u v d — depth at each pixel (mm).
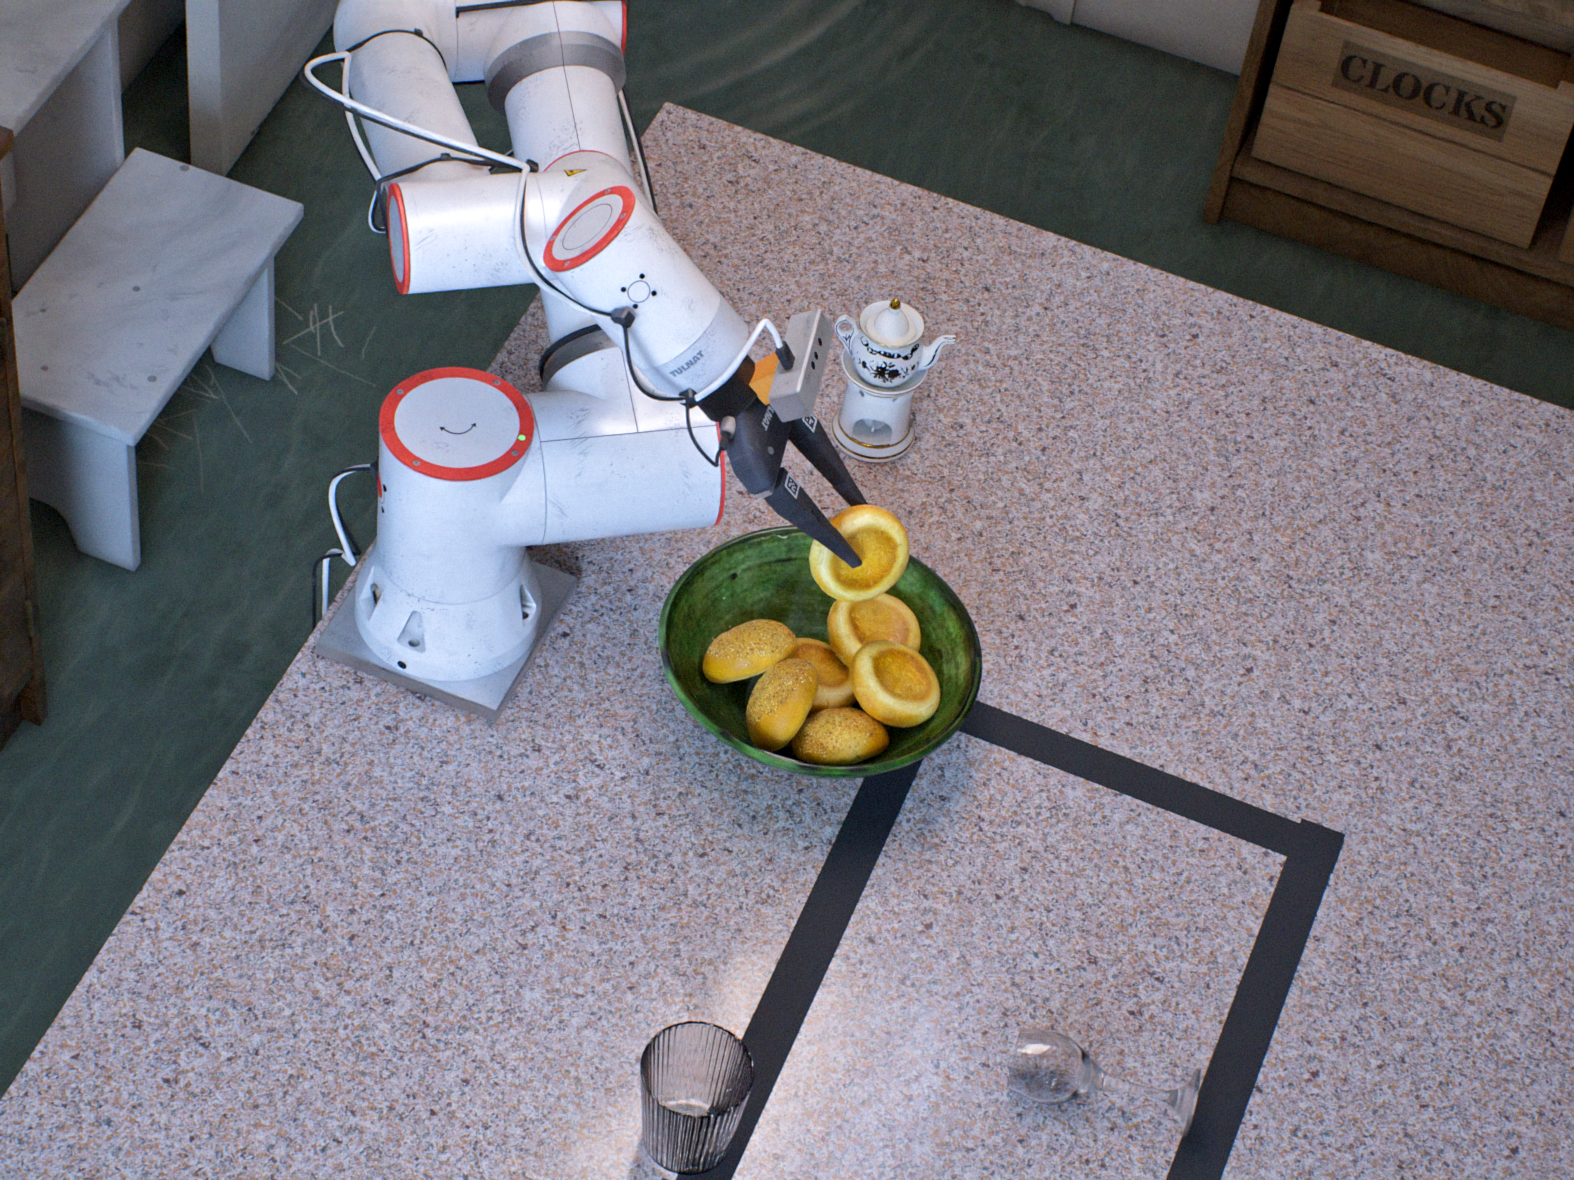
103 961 2431
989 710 2677
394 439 2495
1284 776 2663
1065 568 2789
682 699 2536
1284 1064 2478
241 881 2491
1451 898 2598
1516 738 2715
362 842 2526
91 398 3495
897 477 2839
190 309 3598
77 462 3576
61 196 3800
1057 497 2843
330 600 3675
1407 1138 2445
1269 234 4241
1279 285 4179
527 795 2572
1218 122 4379
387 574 2590
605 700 2643
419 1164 2346
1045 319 2989
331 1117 2364
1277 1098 2457
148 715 3543
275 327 3948
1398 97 4033
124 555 3658
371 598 2638
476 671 2620
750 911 2521
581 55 2685
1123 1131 2424
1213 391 2949
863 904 2536
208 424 3833
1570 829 2657
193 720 3545
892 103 4337
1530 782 2685
